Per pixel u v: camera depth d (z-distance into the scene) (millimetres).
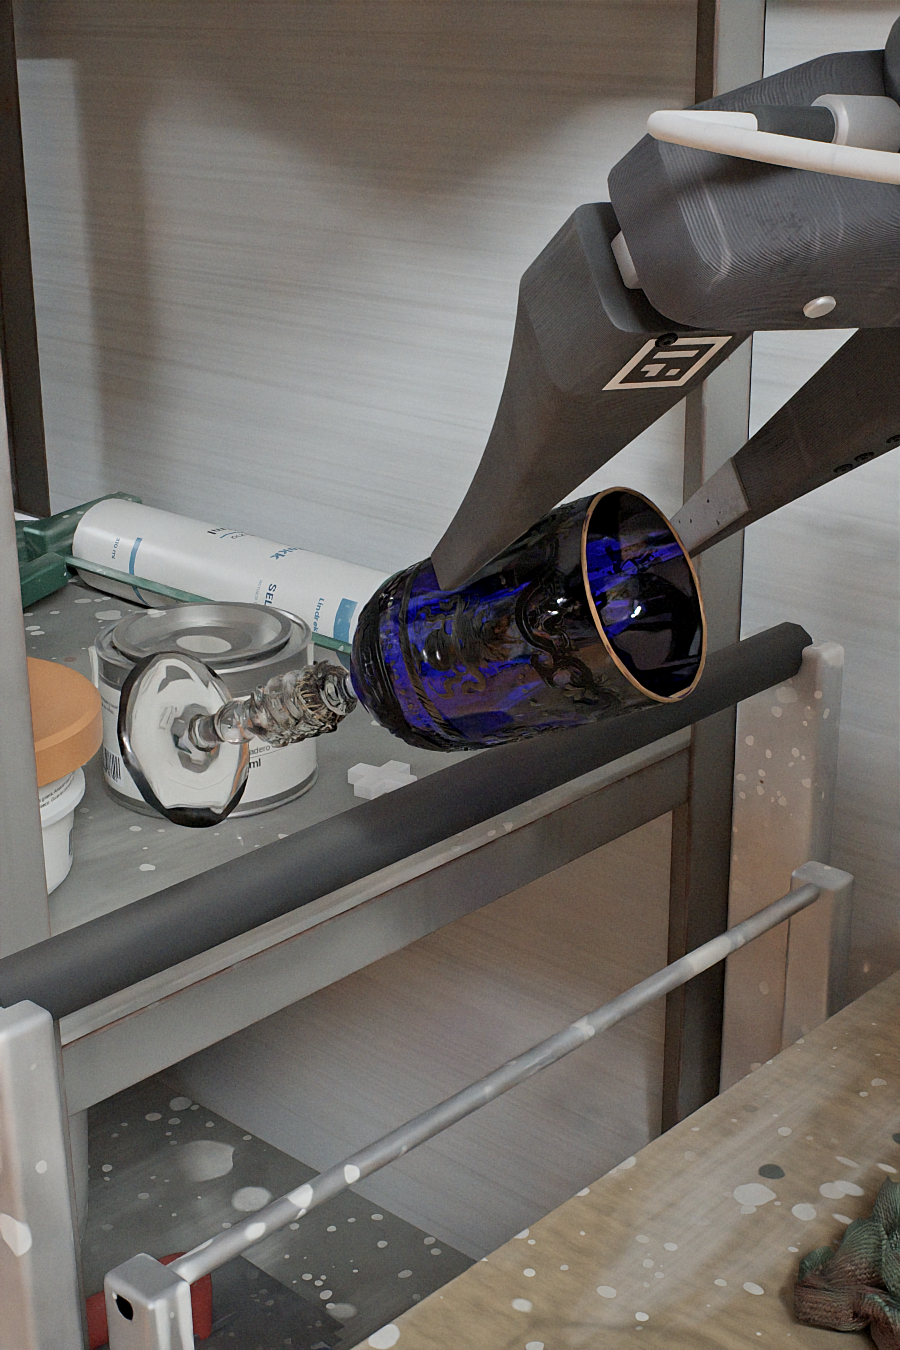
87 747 684
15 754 573
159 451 1133
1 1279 536
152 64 1051
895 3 749
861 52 331
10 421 1179
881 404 425
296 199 1002
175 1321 538
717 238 323
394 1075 1134
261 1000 680
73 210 1130
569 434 380
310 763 793
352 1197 1137
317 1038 1175
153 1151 1181
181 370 1100
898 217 321
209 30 1014
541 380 366
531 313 361
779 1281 592
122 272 1114
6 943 587
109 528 1005
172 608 811
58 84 1110
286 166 1001
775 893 810
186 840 750
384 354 988
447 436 972
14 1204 519
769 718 788
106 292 1129
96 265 1129
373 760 823
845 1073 702
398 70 932
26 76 1128
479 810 641
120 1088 639
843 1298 549
